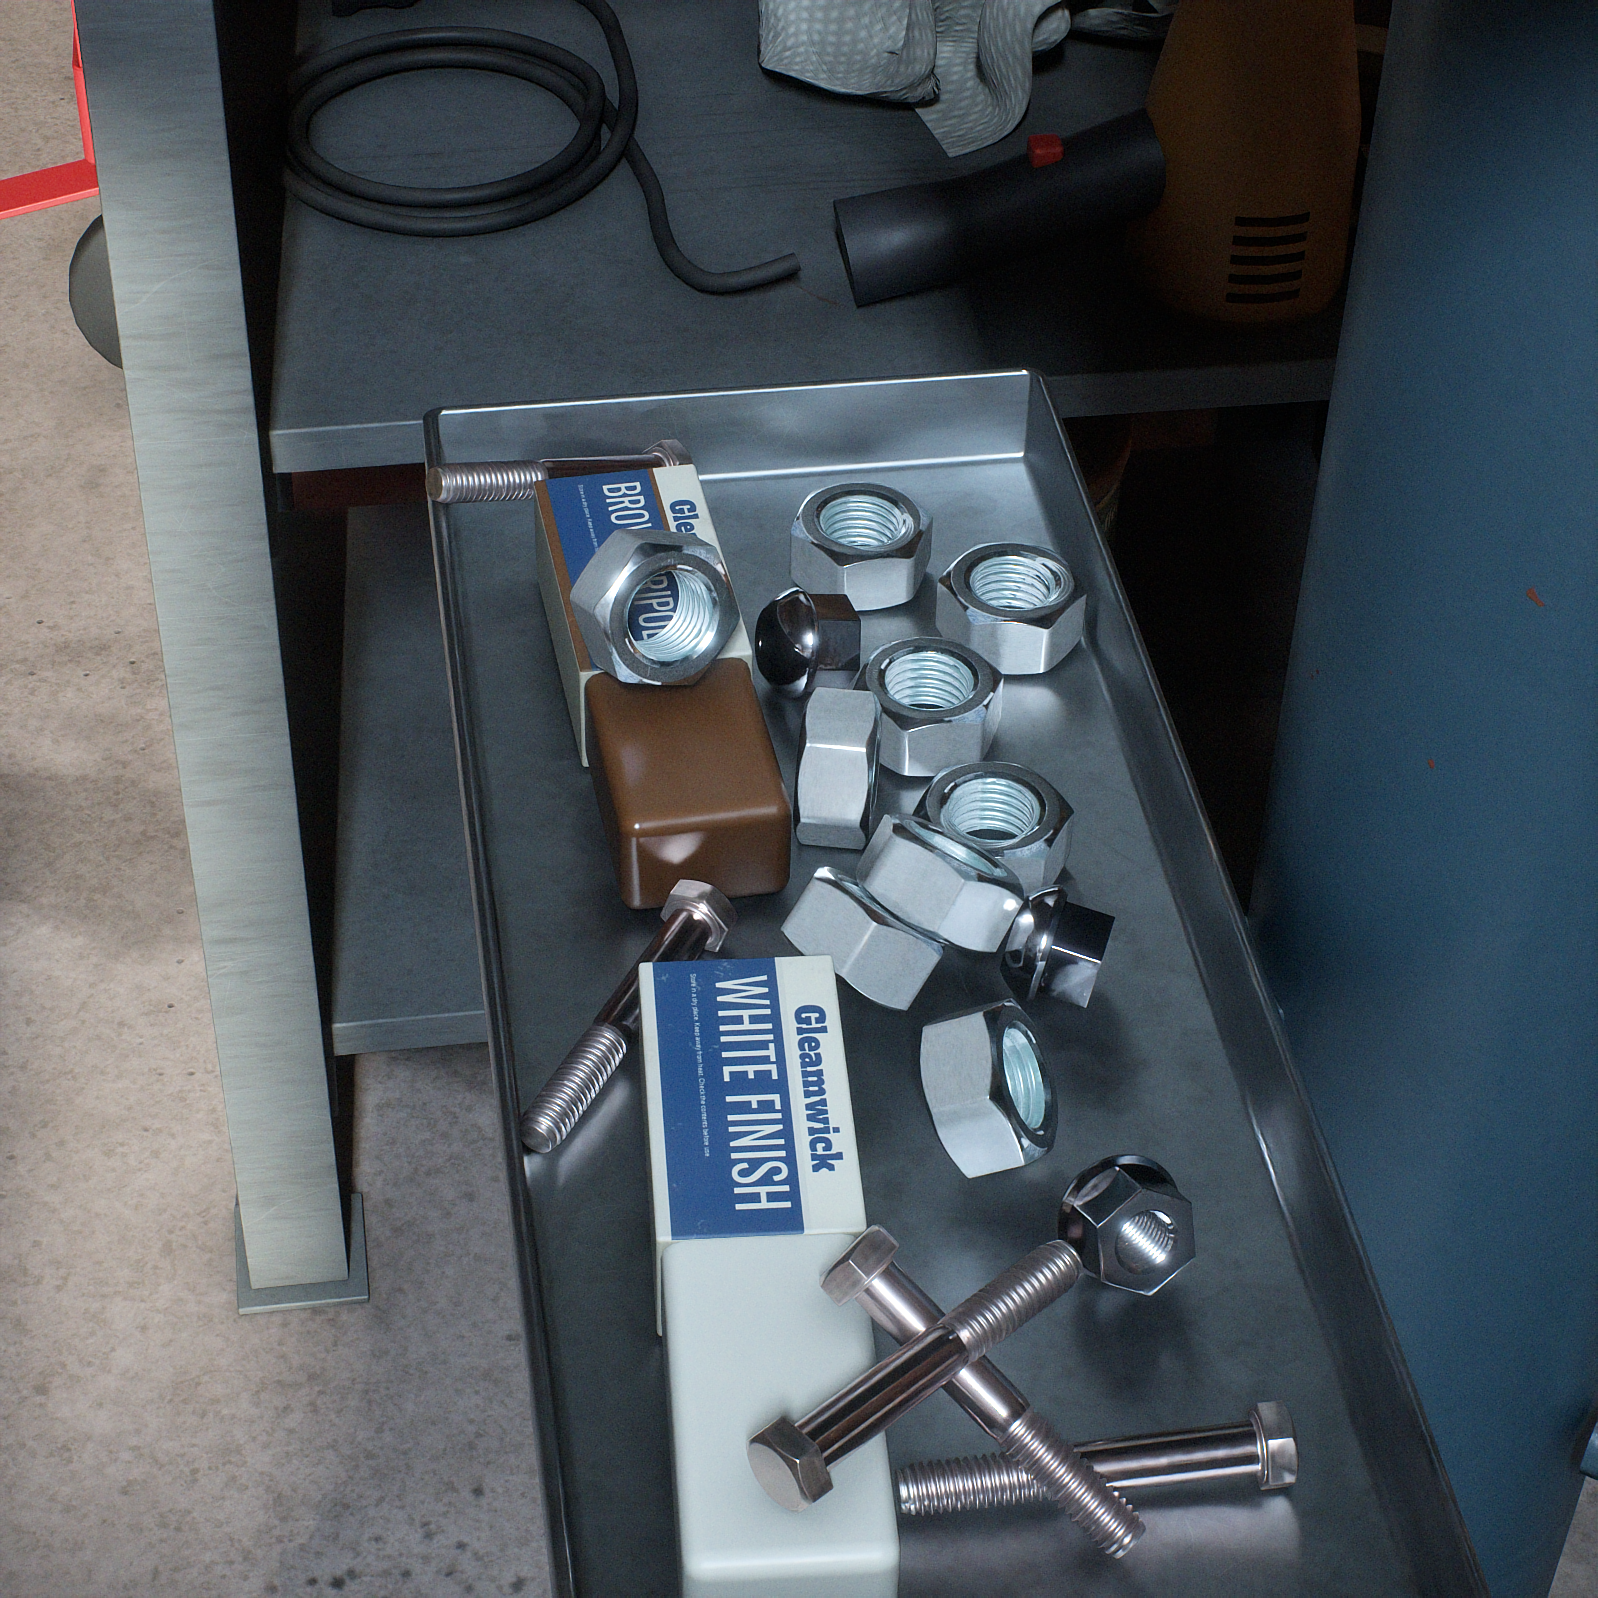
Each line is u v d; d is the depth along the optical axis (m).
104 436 1.848
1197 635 1.542
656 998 0.612
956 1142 0.601
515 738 0.711
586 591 0.665
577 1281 0.597
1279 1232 0.609
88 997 1.513
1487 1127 0.639
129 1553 1.282
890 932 0.626
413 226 1.227
